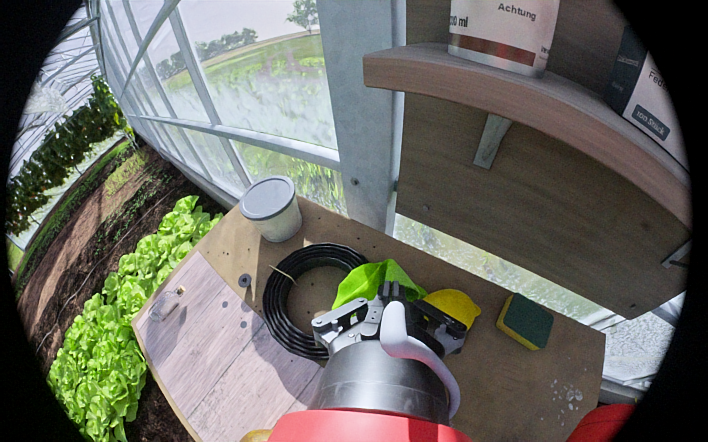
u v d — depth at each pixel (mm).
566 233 209
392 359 87
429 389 72
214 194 1569
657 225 88
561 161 164
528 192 219
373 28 184
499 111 76
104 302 1080
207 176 1520
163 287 367
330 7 182
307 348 265
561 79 92
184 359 267
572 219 191
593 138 51
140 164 2824
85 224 1945
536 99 60
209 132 737
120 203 2075
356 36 202
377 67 94
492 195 259
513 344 246
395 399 64
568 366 189
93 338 725
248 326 313
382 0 152
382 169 351
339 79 264
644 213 102
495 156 220
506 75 66
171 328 304
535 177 200
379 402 63
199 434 181
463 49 85
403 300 182
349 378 79
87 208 2304
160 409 650
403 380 74
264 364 271
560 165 167
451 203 317
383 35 186
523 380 204
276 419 215
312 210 472
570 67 98
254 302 343
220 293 355
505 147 203
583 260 207
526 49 63
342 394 71
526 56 65
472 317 241
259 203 373
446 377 76
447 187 300
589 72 87
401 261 372
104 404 422
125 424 490
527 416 164
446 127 235
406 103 242
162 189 1982
